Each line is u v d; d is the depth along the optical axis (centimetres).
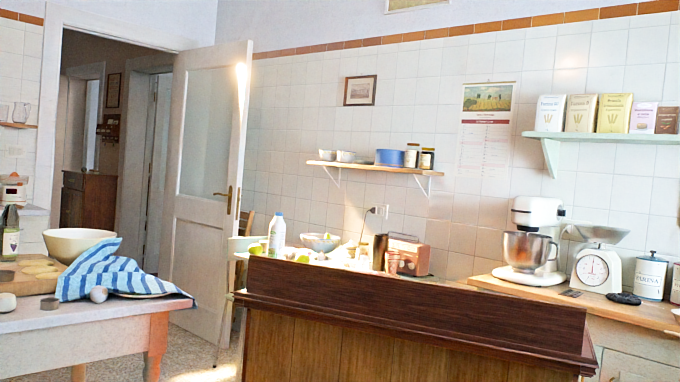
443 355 128.7
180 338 372.6
